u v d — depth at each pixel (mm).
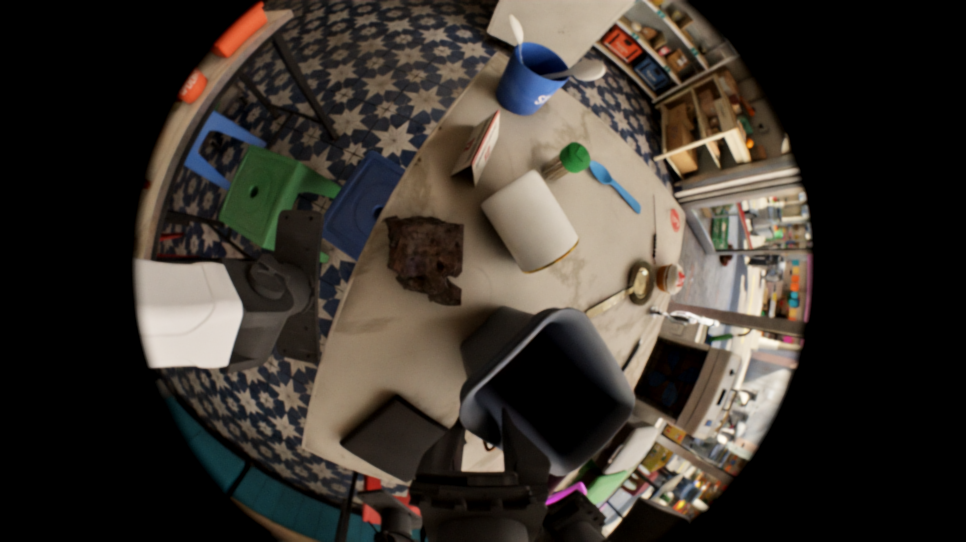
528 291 304
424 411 274
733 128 581
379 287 261
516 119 298
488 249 291
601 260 334
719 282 1817
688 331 978
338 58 834
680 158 1193
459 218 282
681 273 336
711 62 659
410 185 267
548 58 224
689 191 1285
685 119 1113
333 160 884
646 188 367
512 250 251
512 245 245
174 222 493
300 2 636
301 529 426
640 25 796
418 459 255
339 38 814
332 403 244
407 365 269
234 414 694
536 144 305
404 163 965
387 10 866
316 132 851
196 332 56
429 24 948
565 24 694
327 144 871
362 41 857
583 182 325
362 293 256
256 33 157
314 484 811
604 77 1276
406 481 250
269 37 204
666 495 592
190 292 59
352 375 252
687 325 1004
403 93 946
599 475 715
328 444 238
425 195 272
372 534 689
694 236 1558
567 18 648
